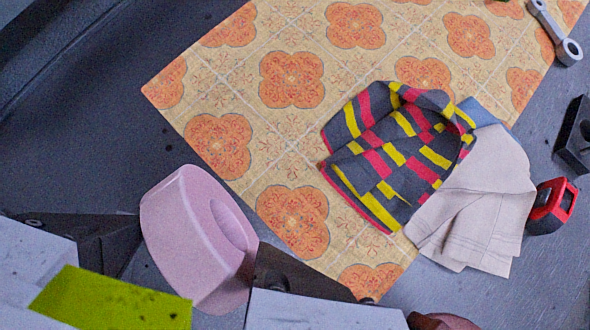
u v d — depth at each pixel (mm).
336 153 365
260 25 424
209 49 412
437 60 421
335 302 85
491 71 422
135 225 126
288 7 434
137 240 133
